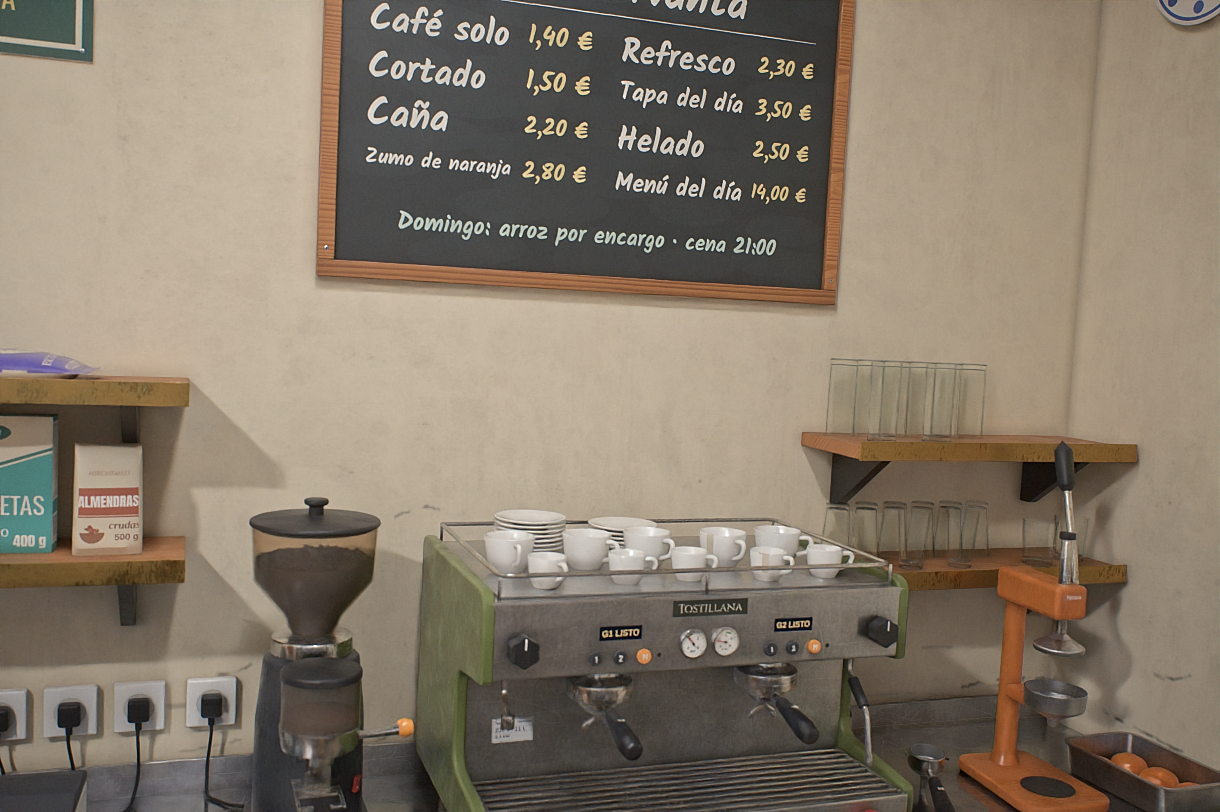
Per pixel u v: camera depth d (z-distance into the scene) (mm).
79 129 1945
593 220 2255
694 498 2394
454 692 1875
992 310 2604
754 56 2340
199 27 1994
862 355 2500
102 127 1957
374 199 2110
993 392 2625
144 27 1965
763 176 2370
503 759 1914
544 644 1752
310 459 2123
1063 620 2192
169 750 2084
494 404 2232
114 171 1969
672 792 1879
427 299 2170
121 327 1995
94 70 1945
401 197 2126
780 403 2443
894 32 2456
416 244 2143
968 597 2652
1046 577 2245
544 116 2204
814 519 2496
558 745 1946
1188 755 2365
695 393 2374
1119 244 2568
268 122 2046
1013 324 2627
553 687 1933
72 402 1765
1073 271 2671
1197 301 2367
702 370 2375
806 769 2009
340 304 2117
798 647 1897
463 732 1882
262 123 2043
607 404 2311
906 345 2536
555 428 2278
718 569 1857
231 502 2082
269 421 2092
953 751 2475
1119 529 2550
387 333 2150
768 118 2363
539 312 2246
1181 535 2392
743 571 2002
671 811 1927
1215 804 2207
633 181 2276
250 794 2085
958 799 2222
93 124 1952
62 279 1957
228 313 2052
